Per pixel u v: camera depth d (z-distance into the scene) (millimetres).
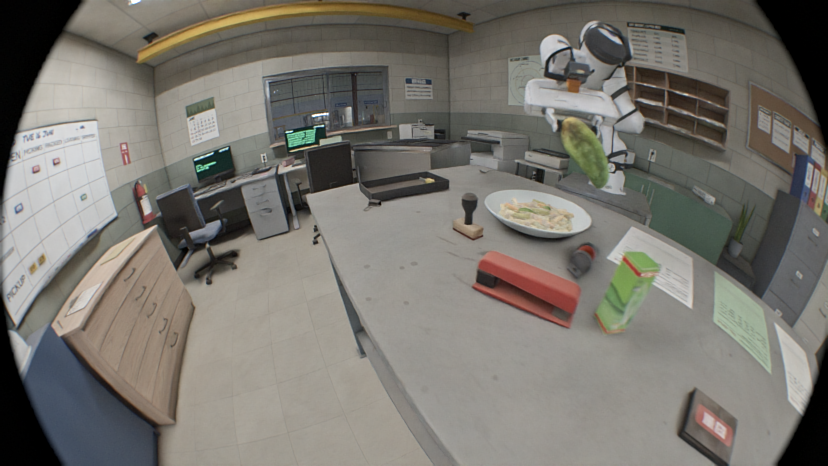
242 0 937
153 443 399
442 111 3639
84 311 266
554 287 259
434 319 295
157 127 1525
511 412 181
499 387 207
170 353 863
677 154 1157
